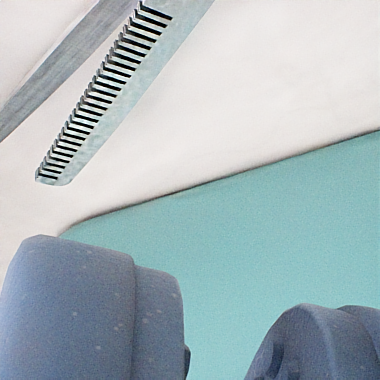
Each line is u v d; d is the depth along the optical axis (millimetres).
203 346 201
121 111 189
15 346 55
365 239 198
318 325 65
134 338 58
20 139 212
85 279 60
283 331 72
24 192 229
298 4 181
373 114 212
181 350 58
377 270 193
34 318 57
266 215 212
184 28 172
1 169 221
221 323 203
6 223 240
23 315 57
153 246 222
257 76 198
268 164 222
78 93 200
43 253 62
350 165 210
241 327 200
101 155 218
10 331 57
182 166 224
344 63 197
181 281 213
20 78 194
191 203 223
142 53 177
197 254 215
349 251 198
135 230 226
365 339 64
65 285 59
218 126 212
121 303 59
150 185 230
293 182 214
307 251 203
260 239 210
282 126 213
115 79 182
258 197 216
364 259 196
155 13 169
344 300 193
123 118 190
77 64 180
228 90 202
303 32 188
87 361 55
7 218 238
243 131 214
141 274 64
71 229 238
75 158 199
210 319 204
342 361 61
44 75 182
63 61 179
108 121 191
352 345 63
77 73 194
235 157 222
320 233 204
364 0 182
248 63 195
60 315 57
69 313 57
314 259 201
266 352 73
